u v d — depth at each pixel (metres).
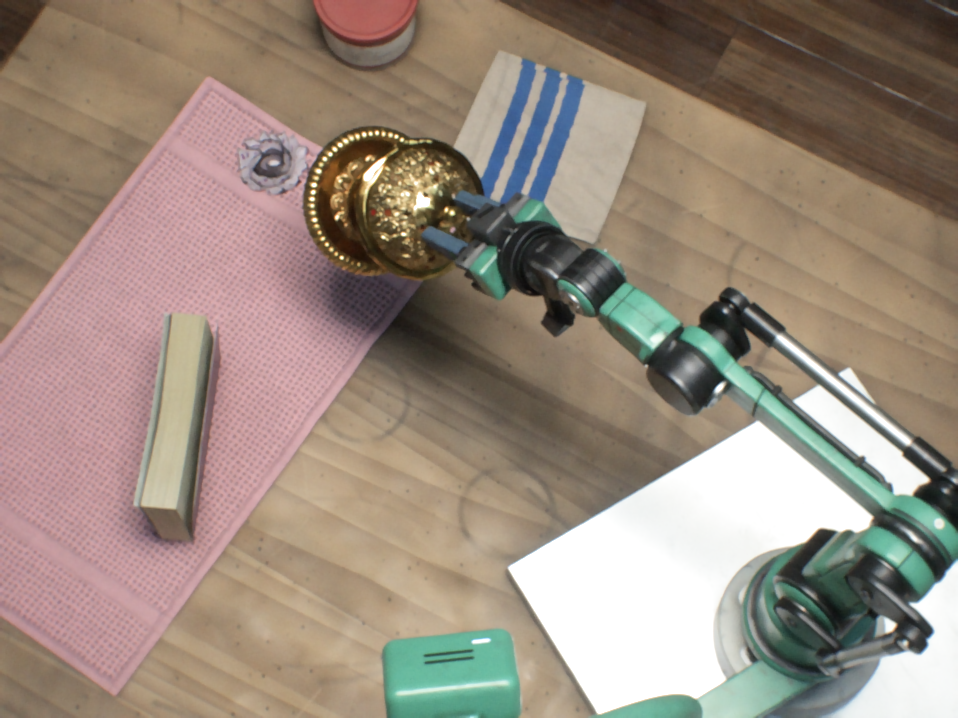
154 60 2.158
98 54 2.160
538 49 2.164
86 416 2.036
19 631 1.974
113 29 2.169
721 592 1.967
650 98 2.147
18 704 1.953
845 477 1.572
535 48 2.164
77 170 2.120
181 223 2.100
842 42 3.126
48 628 1.972
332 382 2.048
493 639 1.521
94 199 2.110
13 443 2.028
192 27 2.170
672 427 2.037
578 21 3.137
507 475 2.022
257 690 1.957
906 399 2.047
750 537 1.983
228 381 2.048
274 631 1.974
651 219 2.105
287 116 2.140
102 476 2.018
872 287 2.083
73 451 2.025
